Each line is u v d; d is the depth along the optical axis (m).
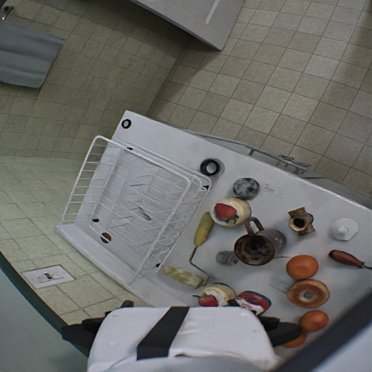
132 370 0.075
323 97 1.329
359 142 1.244
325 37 1.287
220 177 0.667
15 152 1.384
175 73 1.804
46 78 1.263
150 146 0.774
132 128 0.809
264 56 1.485
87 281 0.698
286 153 1.444
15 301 0.525
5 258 0.646
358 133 1.245
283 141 1.451
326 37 1.284
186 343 0.125
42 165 1.415
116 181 0.840
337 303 0.512
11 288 0.561
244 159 0.637
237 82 1.579
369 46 1.164
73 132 1.595
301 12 1.338
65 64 1.286
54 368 0.379
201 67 1.701
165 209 0.748
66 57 1.262
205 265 0.686
